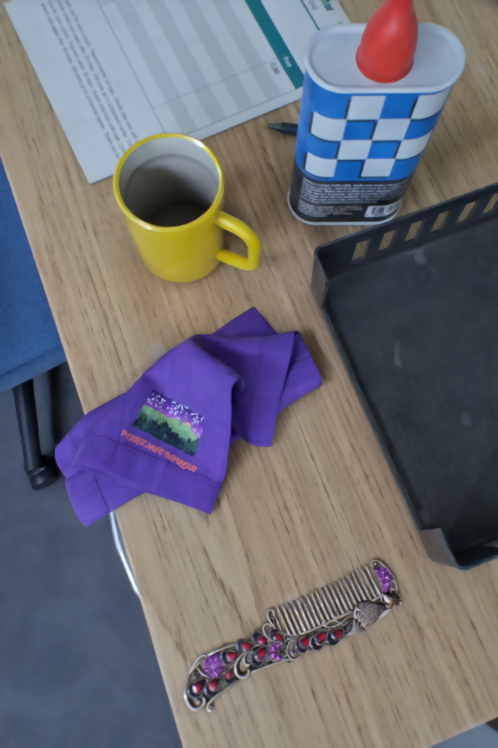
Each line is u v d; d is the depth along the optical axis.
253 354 0.507
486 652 0.466
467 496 0.492
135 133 0.585
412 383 0.518
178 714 0.451
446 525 0.486
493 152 0.585
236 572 0.478
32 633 1.141
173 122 0.588
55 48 0.609
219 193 0.460
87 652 1.133
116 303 0.538
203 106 0.594
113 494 0.482
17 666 1.126
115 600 1.157
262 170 0.577
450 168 0.580
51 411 1.254
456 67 0.411
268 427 0.496
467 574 0.480
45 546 1.182
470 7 0.630
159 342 0.529
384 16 0.377
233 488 0.495
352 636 0.467
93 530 1.191
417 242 0.543
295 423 0.511
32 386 1.173
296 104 0.597
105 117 0.589
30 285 0.833
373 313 0.535
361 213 0.547
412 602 0.474
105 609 1.153
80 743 1.095
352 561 0.481
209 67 0.606
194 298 0.540
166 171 0.512
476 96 0.601
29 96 0.594
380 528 0.488
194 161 0.495
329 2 0.629
